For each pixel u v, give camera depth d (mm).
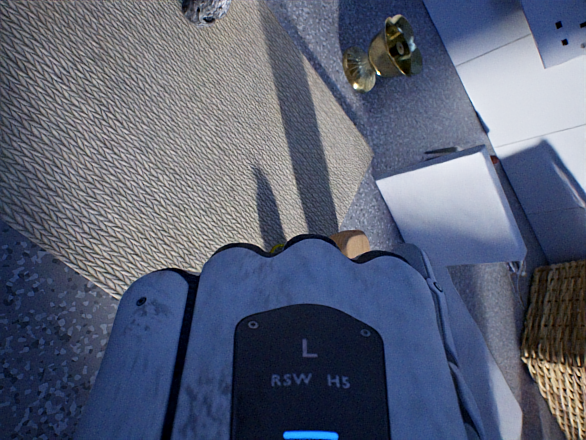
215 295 87
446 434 62
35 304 186
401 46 358
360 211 366
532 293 628
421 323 85
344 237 289
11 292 180
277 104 305
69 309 195
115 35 225
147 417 62
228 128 270
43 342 186
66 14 209
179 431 59
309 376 67
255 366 69
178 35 253
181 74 251
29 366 181
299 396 64
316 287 90
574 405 576
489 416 476
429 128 482
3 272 179
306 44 346
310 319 80
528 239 674
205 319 80
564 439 660
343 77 376
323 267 95
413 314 86
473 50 531
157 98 238
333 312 82
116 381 69
